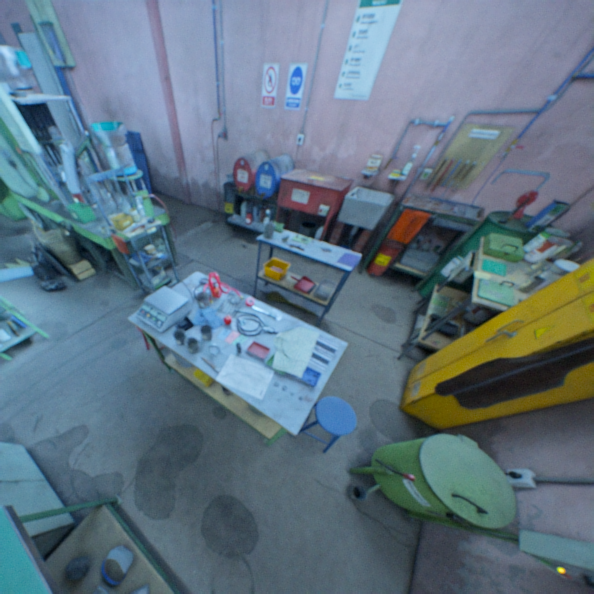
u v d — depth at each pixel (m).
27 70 2.195
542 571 0.776
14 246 3.305
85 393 1.828
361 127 2.221
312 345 1.152
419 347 2.141
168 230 2.579
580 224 1.598
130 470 1.482
